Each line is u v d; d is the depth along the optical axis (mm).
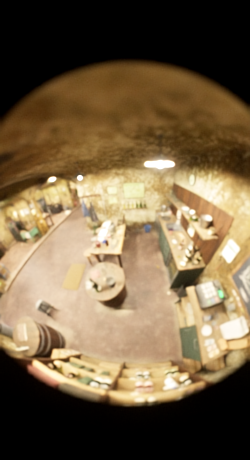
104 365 745
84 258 3118
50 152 791
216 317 833
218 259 1274
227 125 247
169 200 2891
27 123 133
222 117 188
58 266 2823
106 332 1433
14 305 1404
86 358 884
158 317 1646
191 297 1176
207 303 943
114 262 2953
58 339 972
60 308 1749
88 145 969
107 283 1355
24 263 2750
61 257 3157
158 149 1412
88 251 2750
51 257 3150
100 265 1807
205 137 614
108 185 3287
